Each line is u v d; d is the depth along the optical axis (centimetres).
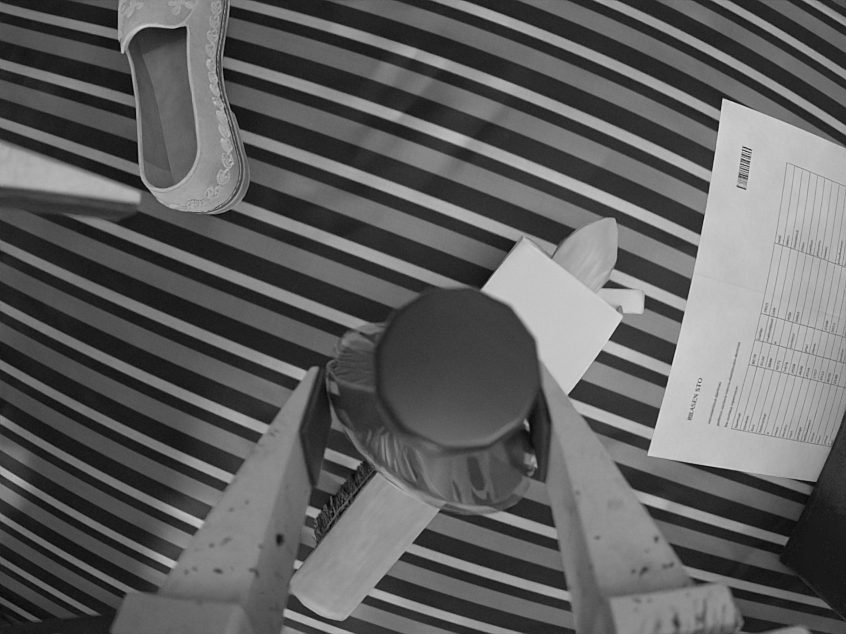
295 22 42.9
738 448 45.6
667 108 43.2
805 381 45.0
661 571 10.5
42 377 45.7
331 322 45.0
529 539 46.5
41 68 43.2
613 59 42.9
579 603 11.8
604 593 10.2
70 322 45.2
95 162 44.0
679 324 44.7
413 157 43.8
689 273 44.4
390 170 43.9
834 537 39.9
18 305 45.1
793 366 44.9
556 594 46.9
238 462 46.1
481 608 47.1
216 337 45.2
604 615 9.5
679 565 10.6
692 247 44.2
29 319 45.2
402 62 43.1
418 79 43.2
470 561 46.7
